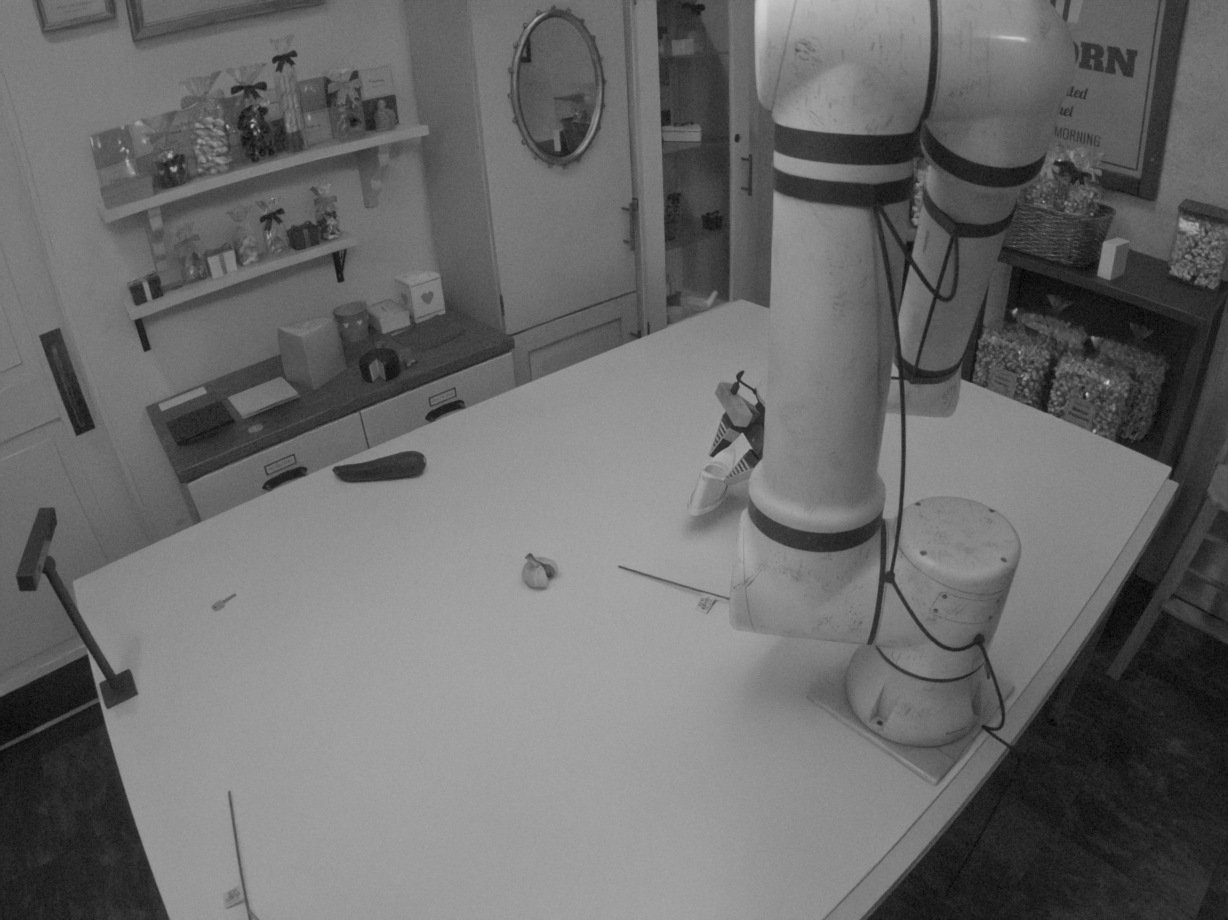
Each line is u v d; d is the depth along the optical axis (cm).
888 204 63.5
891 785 89.1
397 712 103.8
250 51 163.9
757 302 331.0
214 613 121.7
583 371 191.8
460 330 202.4
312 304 203.8
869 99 58.5
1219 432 194.3
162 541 139.5
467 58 171.4
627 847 84.9
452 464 158.5
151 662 111.5
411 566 131.2
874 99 58.5
